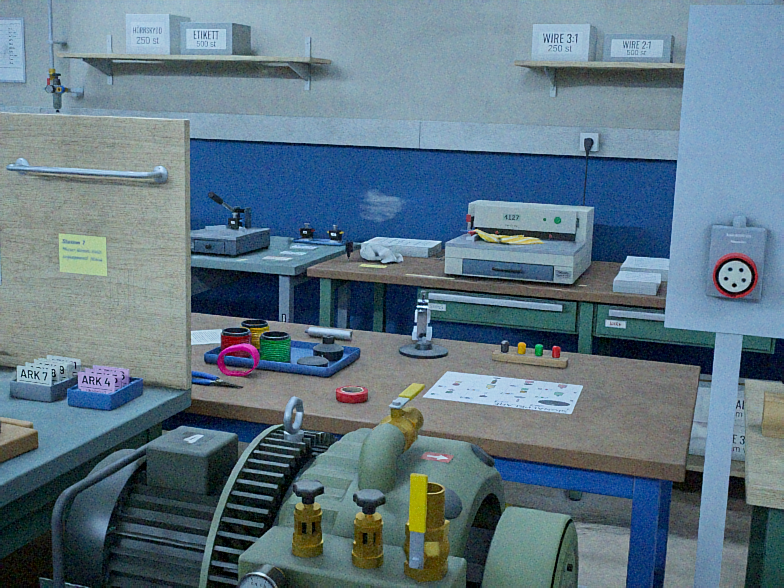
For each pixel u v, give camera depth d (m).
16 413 1.724
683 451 1.755
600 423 1.896
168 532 1.415
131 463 1.490
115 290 1.903
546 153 4.310
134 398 1.829
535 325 3.692
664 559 2.363
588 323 3.628
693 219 1.577
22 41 5.117
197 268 4.194
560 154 4.292
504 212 3.954
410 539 1.093
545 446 1.767
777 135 1.519
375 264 4.030
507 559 1.262
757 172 1.536
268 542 1.201
